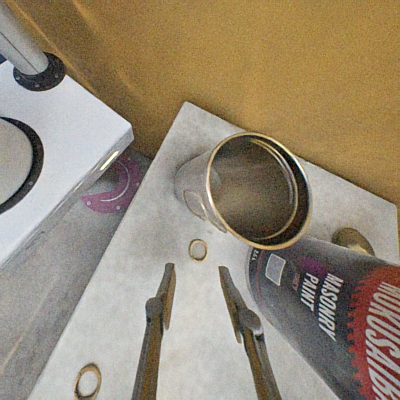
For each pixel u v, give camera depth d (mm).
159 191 243
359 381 104
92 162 223
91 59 340
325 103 188
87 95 254
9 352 754
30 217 193
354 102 172
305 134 245
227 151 186
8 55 197
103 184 606
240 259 227
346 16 121
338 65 150
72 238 927
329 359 121
